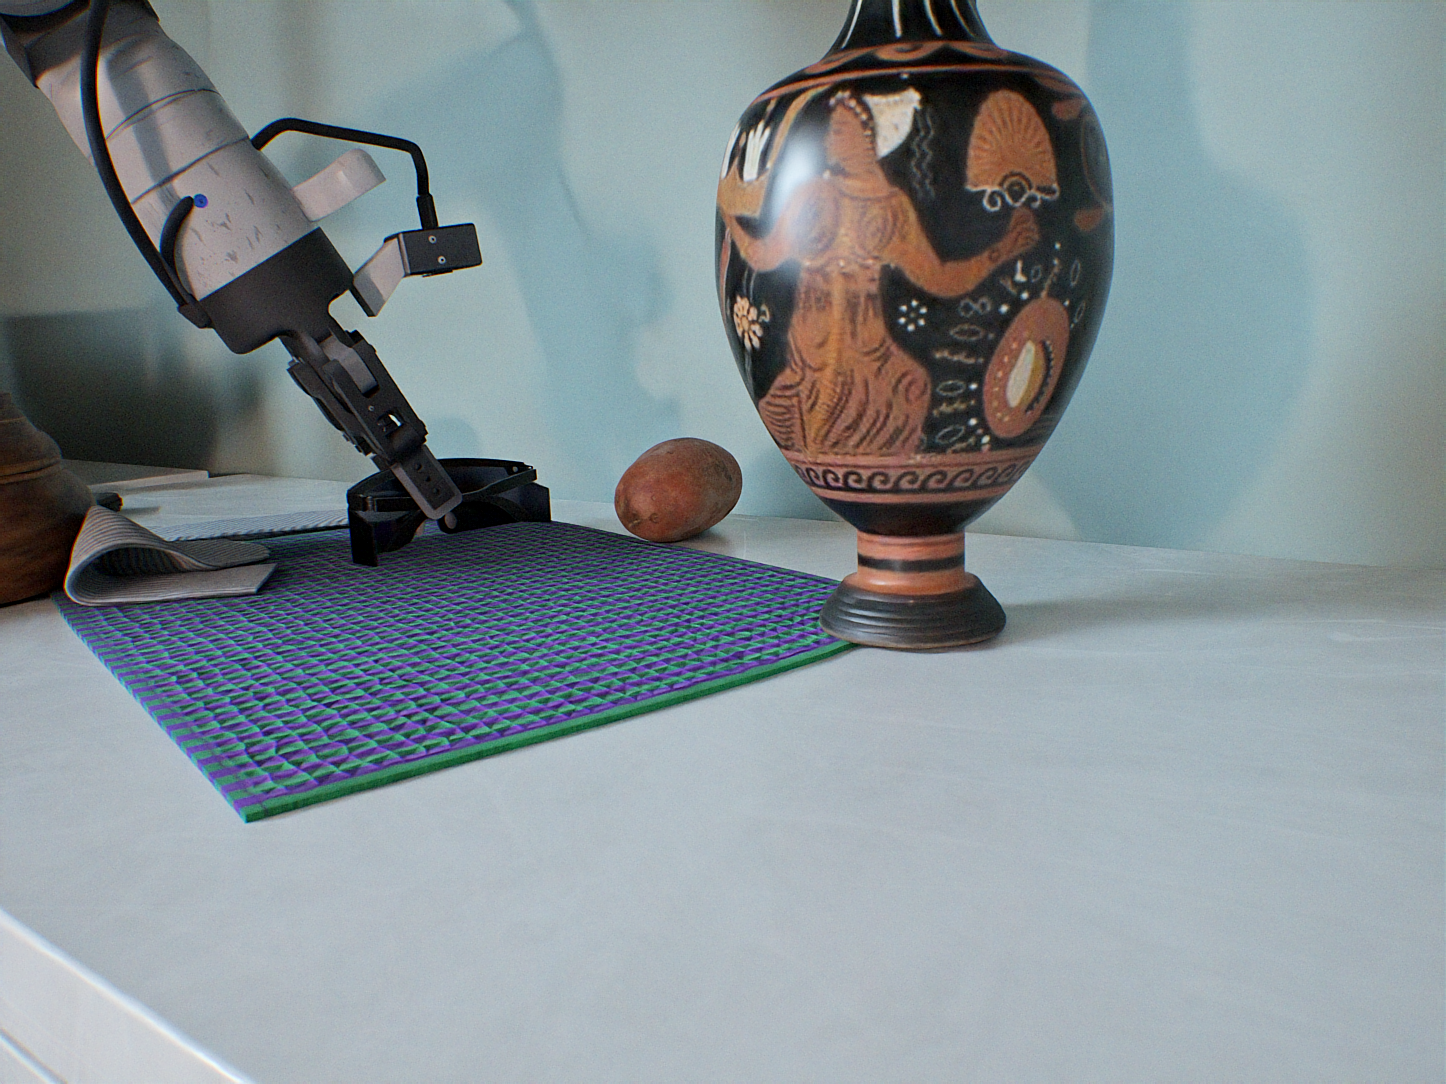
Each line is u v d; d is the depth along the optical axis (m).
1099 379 0.622
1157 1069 0.173
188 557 0.548
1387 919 0.213
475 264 0.605
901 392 0.354
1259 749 0.299
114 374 1.315
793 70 0.704
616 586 0.515
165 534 0.683
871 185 0.336
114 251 1.264
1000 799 0.274
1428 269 0.521
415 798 0.288
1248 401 0.578
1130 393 0.613
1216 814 0.261
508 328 0.900
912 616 0.398
